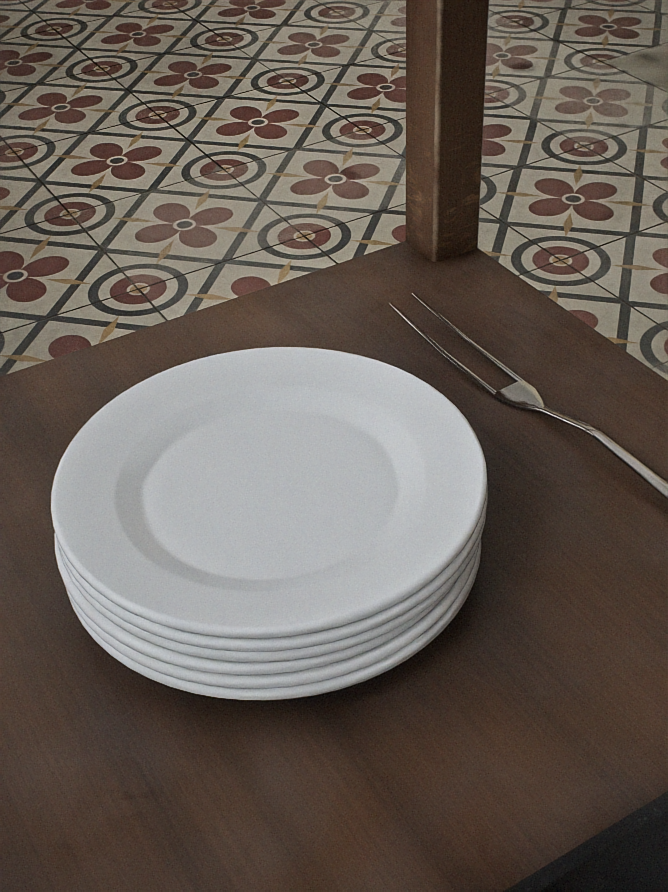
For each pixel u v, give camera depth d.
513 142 1.473
